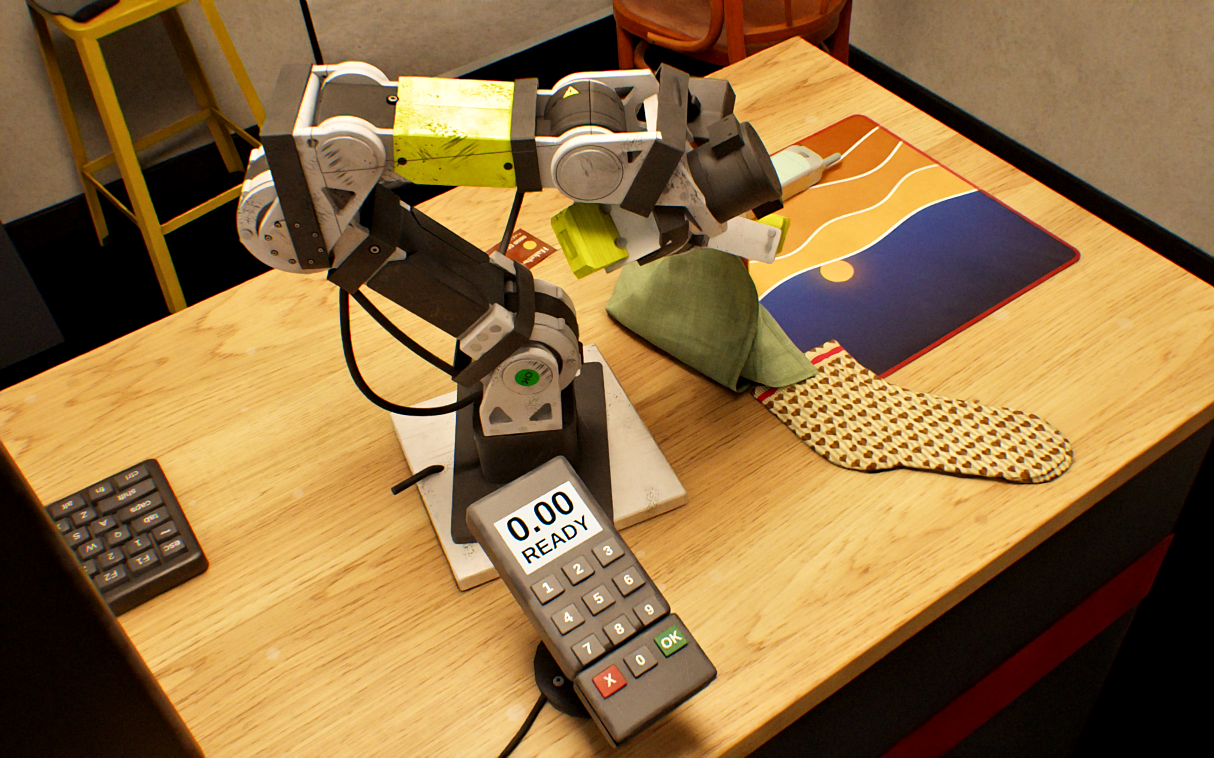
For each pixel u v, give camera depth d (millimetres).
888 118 1347
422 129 747
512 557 797
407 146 749
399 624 919
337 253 811
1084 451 1001
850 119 1347
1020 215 1216
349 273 821
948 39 2775
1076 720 1576
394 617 924
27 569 541
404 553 965
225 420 1078
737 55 2368
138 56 2687
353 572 955
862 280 1160
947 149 1302
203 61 2782
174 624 930
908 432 1014
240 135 2723
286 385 1104
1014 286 1143
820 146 1315
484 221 1257
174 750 673
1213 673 1890
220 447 1055
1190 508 2112
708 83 875
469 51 3302
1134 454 997
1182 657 1912
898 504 973
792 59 1442
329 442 1053
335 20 3459
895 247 1192
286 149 735
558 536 807
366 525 987
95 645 592
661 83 793
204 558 956
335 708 872
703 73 3163
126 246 2783
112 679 612
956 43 2759
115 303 2645
